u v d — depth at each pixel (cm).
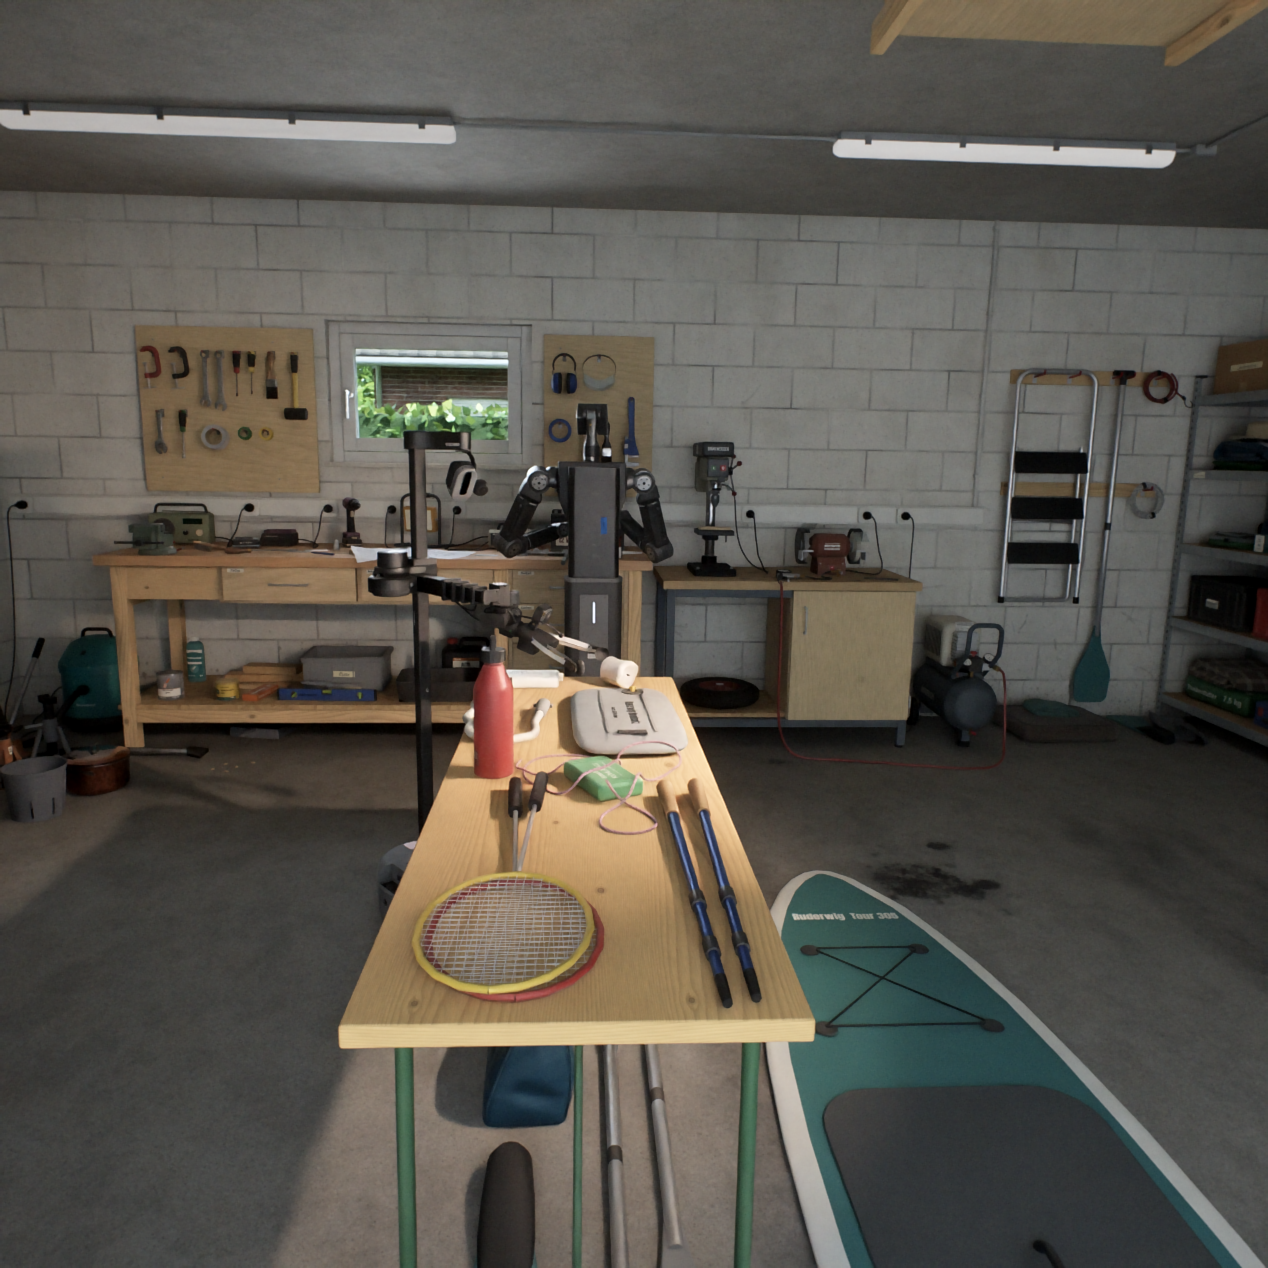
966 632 455.7
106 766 372.6
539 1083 191.7
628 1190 176.9
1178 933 277.8
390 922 119.7
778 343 472.2
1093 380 475.1
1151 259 474.3
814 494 486.9
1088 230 470.1
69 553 472.5
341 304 457.9
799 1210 172.9
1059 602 504.5
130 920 275.5
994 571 499.5
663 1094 200.8
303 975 248.0
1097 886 308.0
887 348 475.4
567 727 207.6
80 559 473.4
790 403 477.9
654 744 187.8
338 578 416.7
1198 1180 181.7
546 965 110.3
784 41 270.9
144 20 264.1
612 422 471.4
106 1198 173.1
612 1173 177.4
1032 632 506.7
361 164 392.3
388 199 445.5
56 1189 175.0
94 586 476.1
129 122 330.4
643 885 131.4
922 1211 168.7
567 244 458.4
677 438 478.1
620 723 199.1
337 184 422.0
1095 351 481.2
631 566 418.4
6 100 326.5
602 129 341.8
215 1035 221.9
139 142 368.8
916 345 475.9
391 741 451.4
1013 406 484.1
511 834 148.3
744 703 456.6
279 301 456.1
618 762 184.4
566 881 132.2
